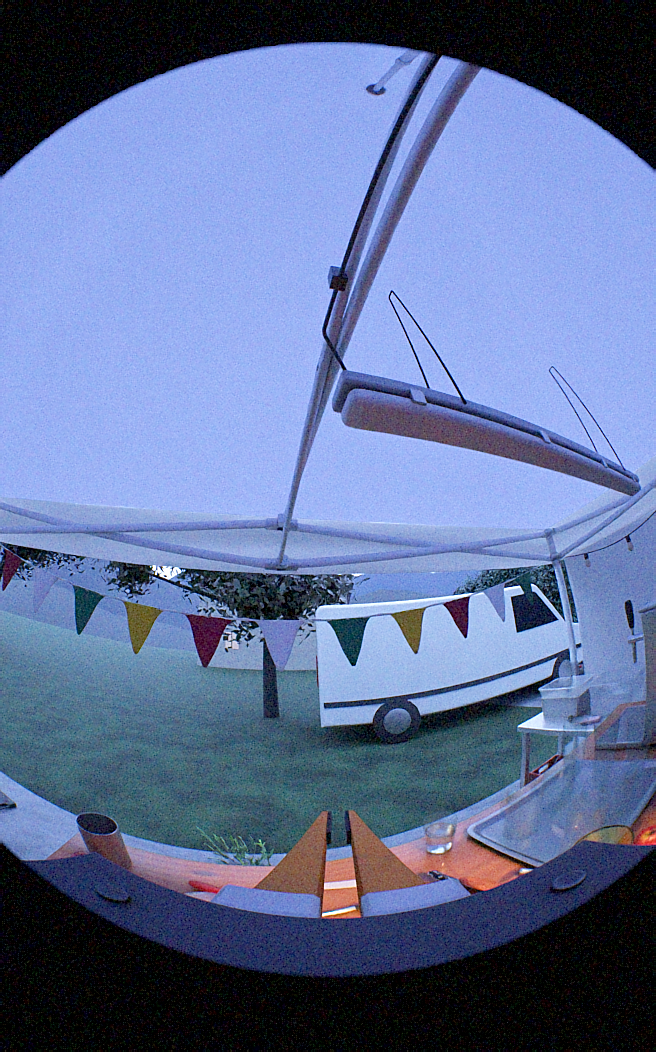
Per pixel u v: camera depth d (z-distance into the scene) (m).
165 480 1.155
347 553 1.424
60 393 0.738
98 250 0.450
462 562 1.572
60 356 0.647
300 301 0.751
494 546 1.696
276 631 1.185
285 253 0.641
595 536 1.442
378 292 0.750
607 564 1.320
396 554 1.427
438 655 3.488
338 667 3.417
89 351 0.681
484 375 0.984
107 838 0.129
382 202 0.544
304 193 0.508
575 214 0.338
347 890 0.171
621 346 0.648
